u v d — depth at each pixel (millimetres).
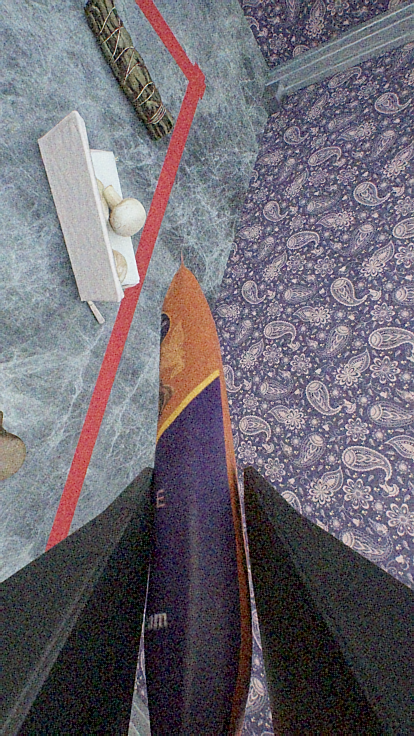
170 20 481
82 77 397
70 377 442
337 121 591
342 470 439
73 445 461
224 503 81
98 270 366
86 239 361
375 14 549
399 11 526
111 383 495
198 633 61
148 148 485
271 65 676
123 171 458
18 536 419
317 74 632
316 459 463
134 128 462
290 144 647
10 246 364
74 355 442
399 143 508
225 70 585
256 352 571
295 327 537
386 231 486
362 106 567
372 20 553
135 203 393
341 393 465
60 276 412
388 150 517
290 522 62
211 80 562
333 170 570
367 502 412
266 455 510
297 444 485
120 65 406
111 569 53
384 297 463
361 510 414
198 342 124
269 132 692
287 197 617
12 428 394
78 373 451
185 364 115
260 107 681
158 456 92
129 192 471
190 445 91
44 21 357
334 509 433
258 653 444
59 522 461
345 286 503
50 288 405
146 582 79
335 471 444
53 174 360
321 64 613
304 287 546
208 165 587
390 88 543
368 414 437
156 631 63
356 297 488
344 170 556
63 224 384
